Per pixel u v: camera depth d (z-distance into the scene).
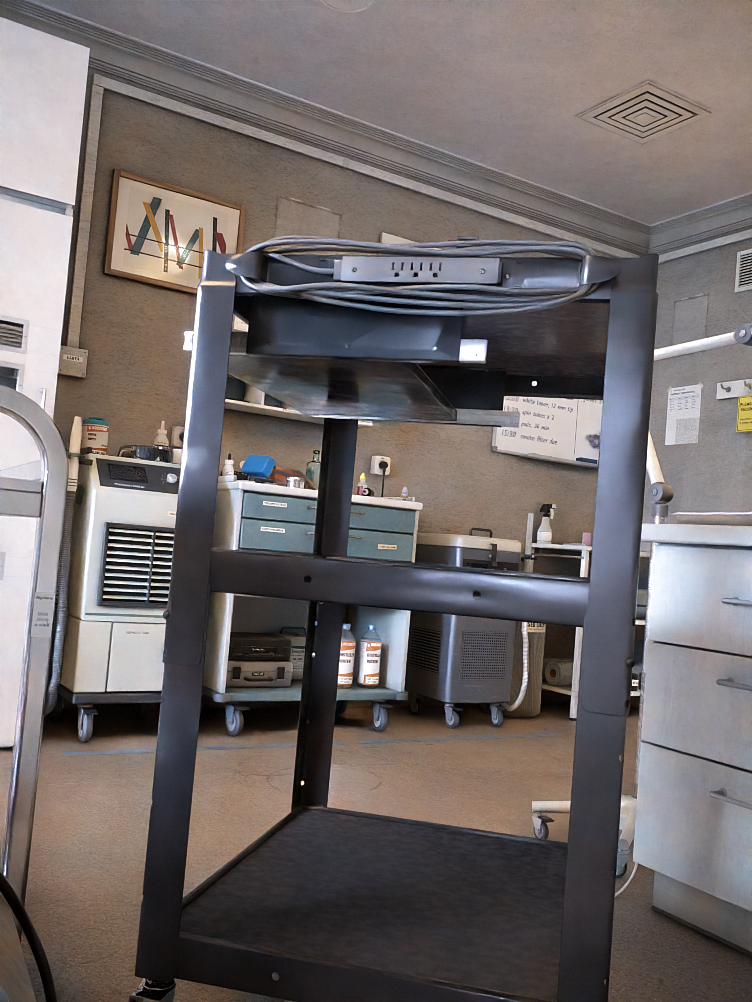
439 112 3.970
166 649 1.195
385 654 3.820
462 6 3.200
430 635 3.994
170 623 1.196
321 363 1.304
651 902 2.027
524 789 2.939
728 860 1.765
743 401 4.502
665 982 1.636
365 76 3.723
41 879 1.864
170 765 1.186
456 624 3.877
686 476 4.798
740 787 1.758
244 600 3.871
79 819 2.263
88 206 3.575
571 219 4.847
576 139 4.113
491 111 3.923
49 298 2.939
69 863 1.964
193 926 1.221
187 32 3.514
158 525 3.172
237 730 3.337
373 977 1.116
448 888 1.439
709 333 4.763
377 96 3.877
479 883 1.473
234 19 3.399
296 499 3.453
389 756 3.247
